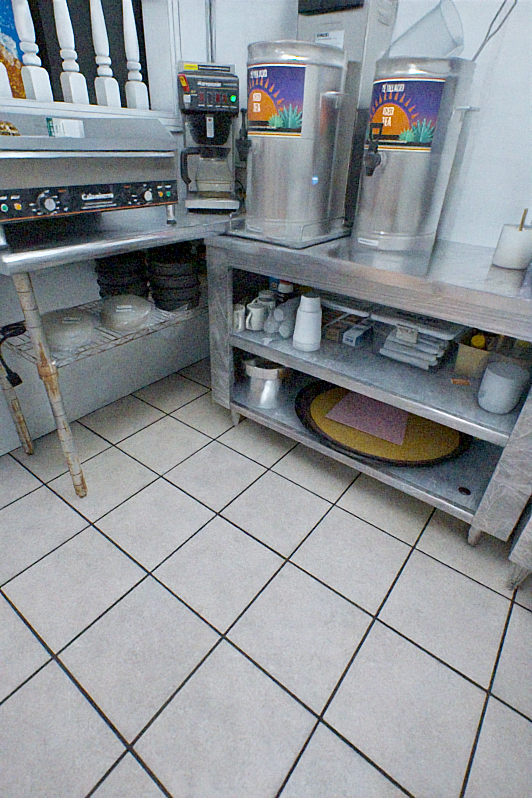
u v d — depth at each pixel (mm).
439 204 1349
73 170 1069
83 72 1612
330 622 1172
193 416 2006
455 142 1265
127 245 1183
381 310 1488
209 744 927
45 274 1599
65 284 1676
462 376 1426
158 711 978
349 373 1416
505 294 994
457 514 1338
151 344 2153
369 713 988
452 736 956
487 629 1171
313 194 1333
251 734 945
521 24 1197
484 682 1054
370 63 1328
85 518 1457
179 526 1440
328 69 1170
